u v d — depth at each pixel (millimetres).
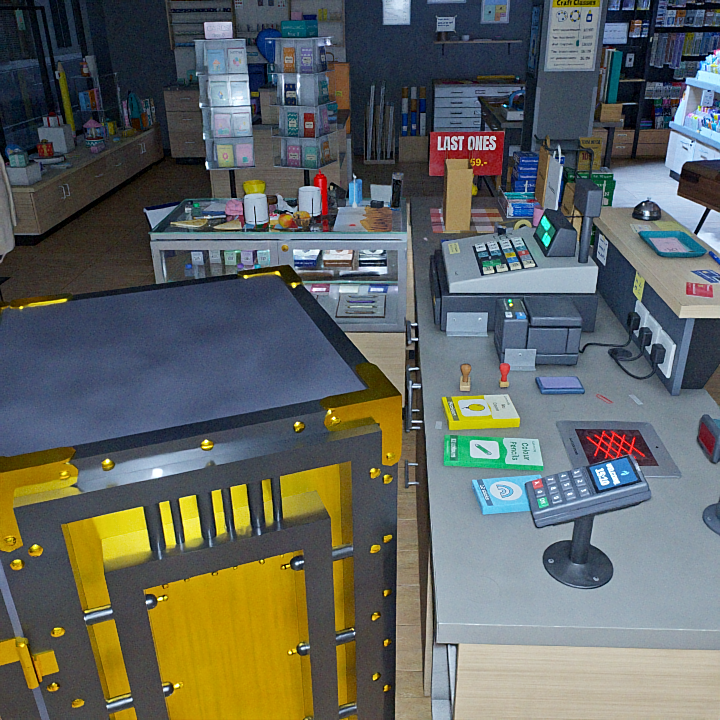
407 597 2301
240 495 1050
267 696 1244
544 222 2070
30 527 892
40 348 1201
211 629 1137
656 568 1136
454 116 8205
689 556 1160
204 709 1205
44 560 918
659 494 1306
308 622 1104
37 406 1025
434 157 3359
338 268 5199
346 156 6805
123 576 952
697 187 4584
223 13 8477
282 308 1344
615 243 1974
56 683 1034
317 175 3019
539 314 1726
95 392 1060
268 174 6026
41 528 898
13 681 1009
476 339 1922
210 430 960
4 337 1243
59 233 6122
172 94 8298
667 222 2078
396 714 1922
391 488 1103
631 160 8571
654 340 1715
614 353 1809
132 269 5246
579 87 4787
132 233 6090
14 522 904
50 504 888
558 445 1456
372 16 8446
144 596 977
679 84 8336
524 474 1368
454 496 1310
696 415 1553
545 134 4930
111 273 5173
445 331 1972
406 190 7354
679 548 1177
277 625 1183
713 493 1307
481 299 1918
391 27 8488
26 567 941
